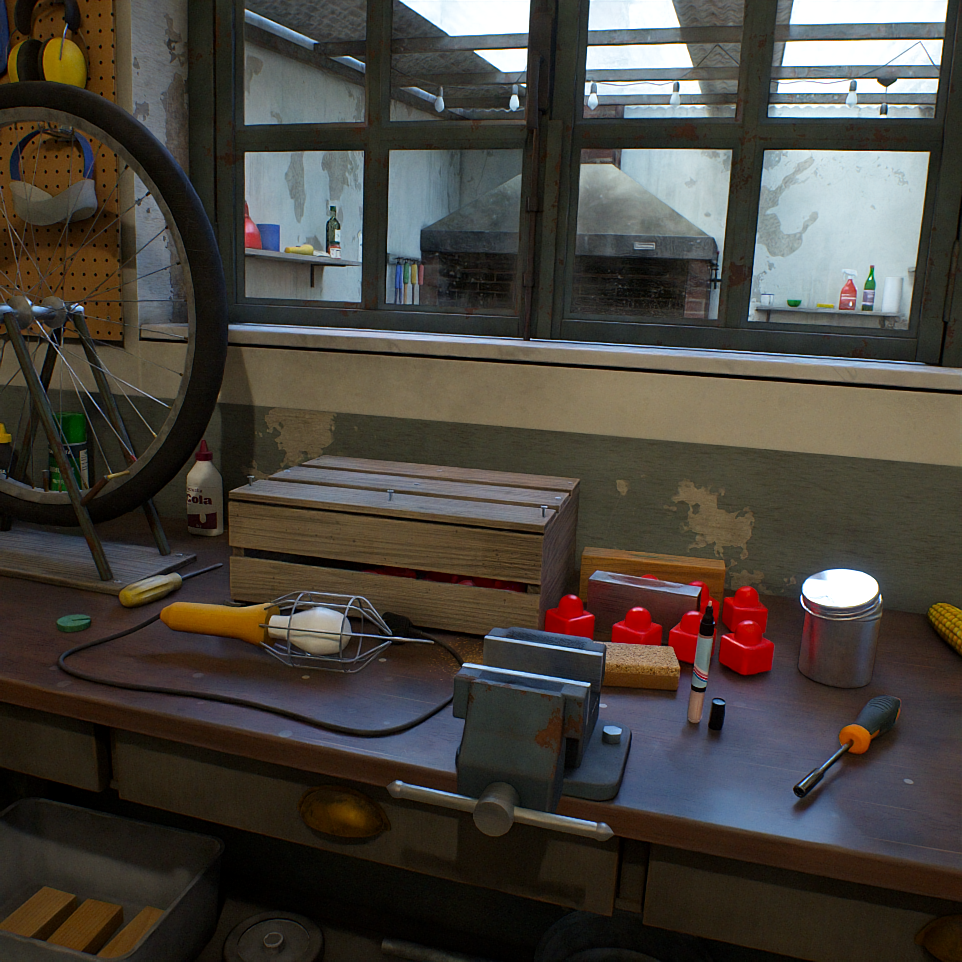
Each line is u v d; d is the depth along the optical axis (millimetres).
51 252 1525
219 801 909
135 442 1575
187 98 1588
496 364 1352
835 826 709
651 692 949
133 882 1516
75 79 1394
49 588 1182
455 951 1423
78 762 958
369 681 946
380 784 793
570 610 1061
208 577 1260
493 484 1241
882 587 1247
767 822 712
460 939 1487
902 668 1038
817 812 729
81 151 1468
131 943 1383
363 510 1069
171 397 1536
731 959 1430
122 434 1295
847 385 1236
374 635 1003
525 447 1363
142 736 922
